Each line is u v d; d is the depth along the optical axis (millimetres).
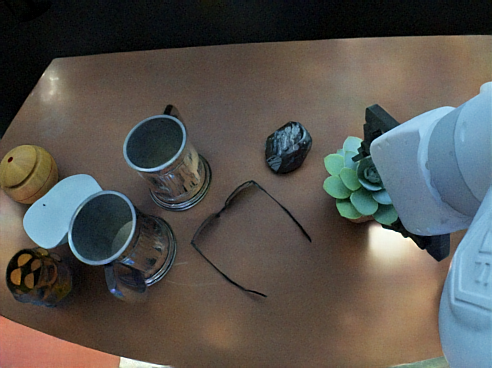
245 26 2565
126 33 2700
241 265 347
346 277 321
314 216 385
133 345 276
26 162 388
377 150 251
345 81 563
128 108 566
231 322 296
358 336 269
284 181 428
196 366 259
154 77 626
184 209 404
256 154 467
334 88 553
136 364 705
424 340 249
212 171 452
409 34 2285
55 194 403
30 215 343
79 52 2568
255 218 392
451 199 145
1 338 352
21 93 2233
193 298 319
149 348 274
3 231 383
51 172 421
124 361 709
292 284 324
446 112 191
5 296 305
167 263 345
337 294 308
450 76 542
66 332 280
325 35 2367
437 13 2478
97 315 301
